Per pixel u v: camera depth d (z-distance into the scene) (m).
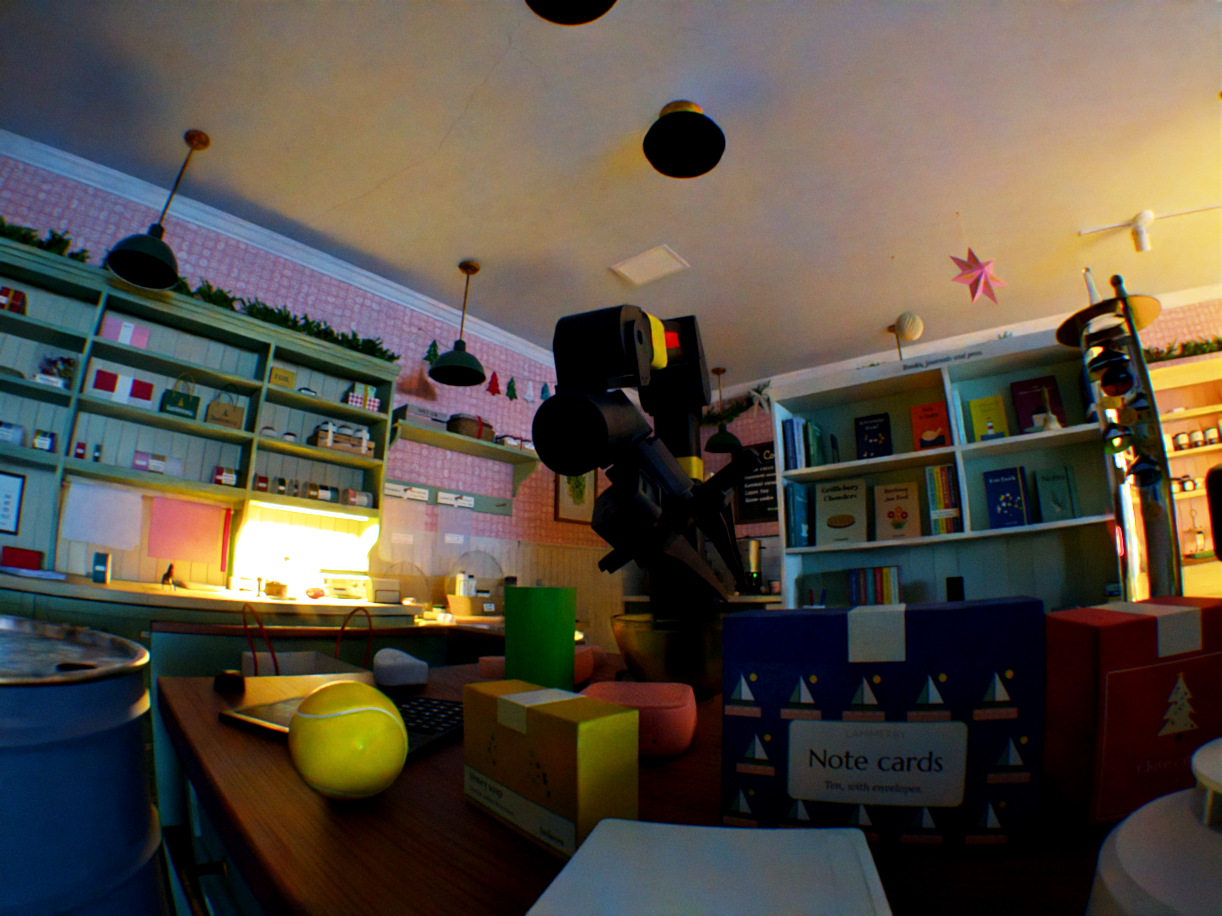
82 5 0.866
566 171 2.088
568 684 0.436
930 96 1.531
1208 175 1.406
